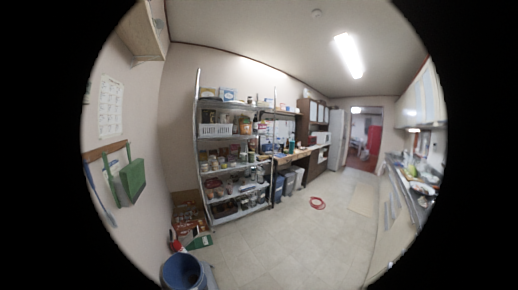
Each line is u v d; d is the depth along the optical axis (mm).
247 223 1104
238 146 1362
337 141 2499
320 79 1944
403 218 242
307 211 1301
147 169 541
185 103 998
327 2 368
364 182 1786
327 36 764
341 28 589
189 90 1001
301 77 1998
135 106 403
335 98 3057
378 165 1952
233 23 703
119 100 237
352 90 2128
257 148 1675
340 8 378
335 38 755
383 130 1861
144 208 352
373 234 570
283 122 1930
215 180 1151
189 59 919
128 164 284
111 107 186
